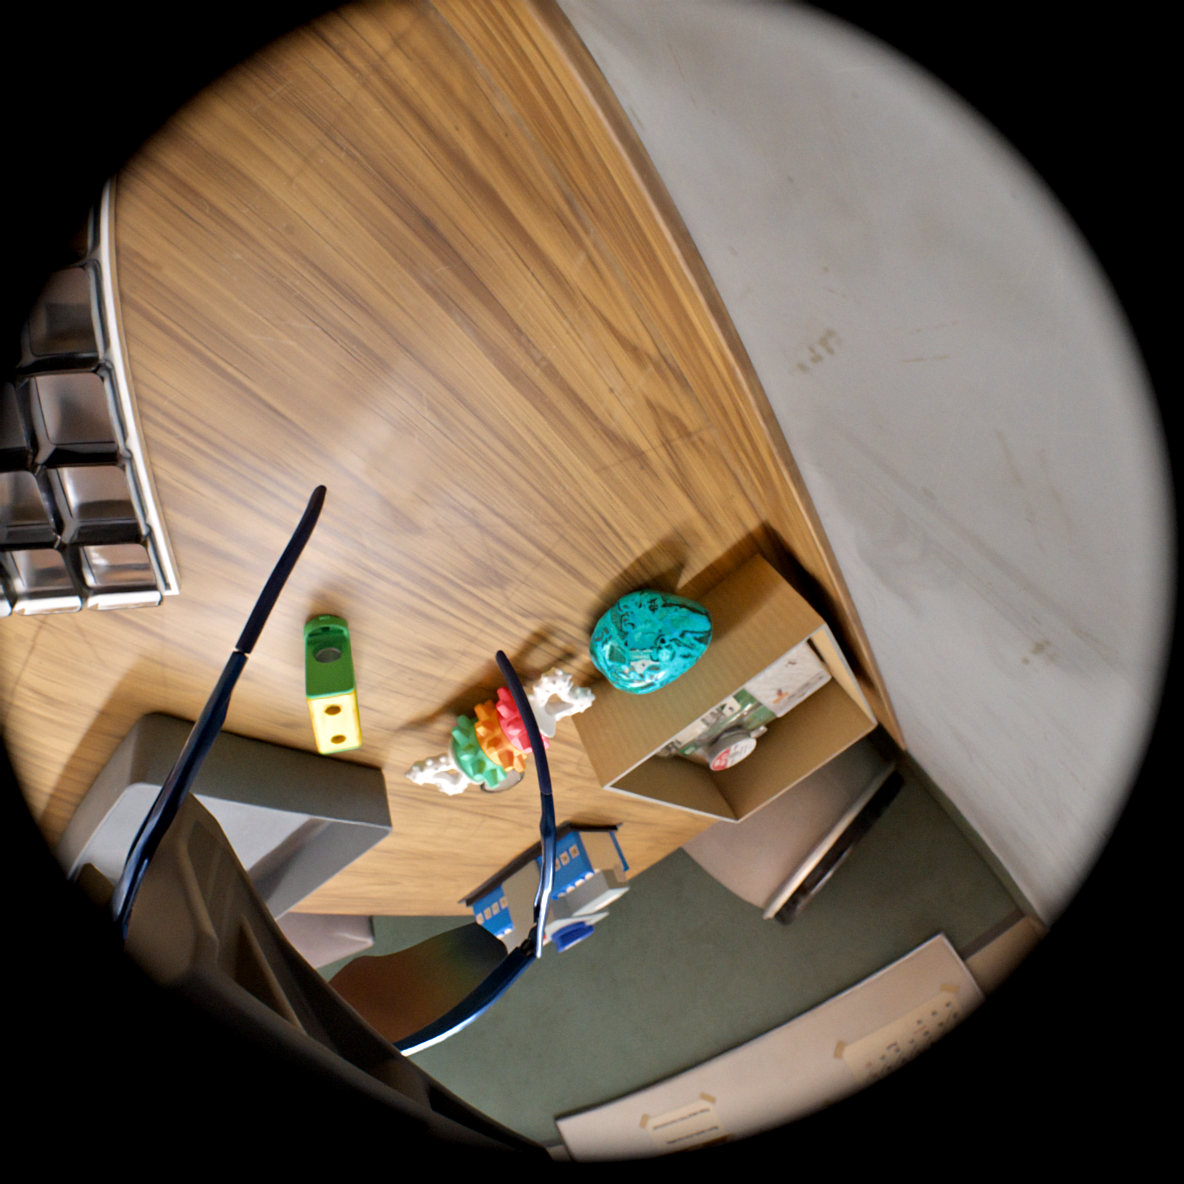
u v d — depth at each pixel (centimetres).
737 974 125.4
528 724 15.5
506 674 16.1
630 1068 126.1
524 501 31.6
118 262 16.9
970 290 8.4
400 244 20.8
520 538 33.4
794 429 22.7
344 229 19.7
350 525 28.3
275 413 23.1
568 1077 132.7
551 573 36.4
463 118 18.6
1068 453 8.9
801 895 94.3
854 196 9.2
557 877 64.9
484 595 35.4
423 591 33.1
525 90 16.4
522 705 15.6
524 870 68.1
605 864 65.8
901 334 11.3
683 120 11.9
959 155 6.4
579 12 11.1
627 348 27.8
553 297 24.6
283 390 22.7
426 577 32.5
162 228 17.0
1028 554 12.7
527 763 52.3
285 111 16.3
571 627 41.1
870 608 35.0
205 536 25.4
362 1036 9.4
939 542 17.5
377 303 21.9
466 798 52.4
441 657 37.7
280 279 19.9
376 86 16.9
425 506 29.3
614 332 26.9
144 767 27.7
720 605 43.7
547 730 39.6
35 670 25.6
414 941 184.1
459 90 17.9
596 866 64.3
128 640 27.1
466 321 23.9
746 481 37.3
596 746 44.1
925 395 12.2
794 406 20.7
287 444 24.3
